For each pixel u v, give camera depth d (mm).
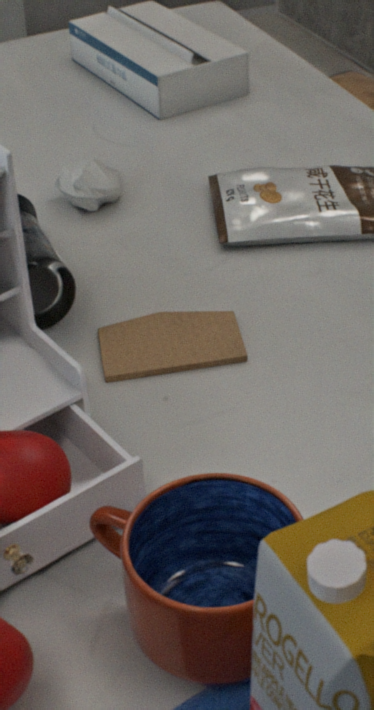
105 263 877
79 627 592
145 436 714
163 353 773
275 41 1245
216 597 598
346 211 883
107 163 1012
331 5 2971
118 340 786
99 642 583
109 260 880
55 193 971
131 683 561
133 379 760
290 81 1151
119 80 1128
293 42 3102
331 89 1133
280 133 1051
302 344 785
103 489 619
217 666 532
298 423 719
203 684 548
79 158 1022
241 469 687
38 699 554
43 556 614
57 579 620
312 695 372
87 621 595
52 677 565
